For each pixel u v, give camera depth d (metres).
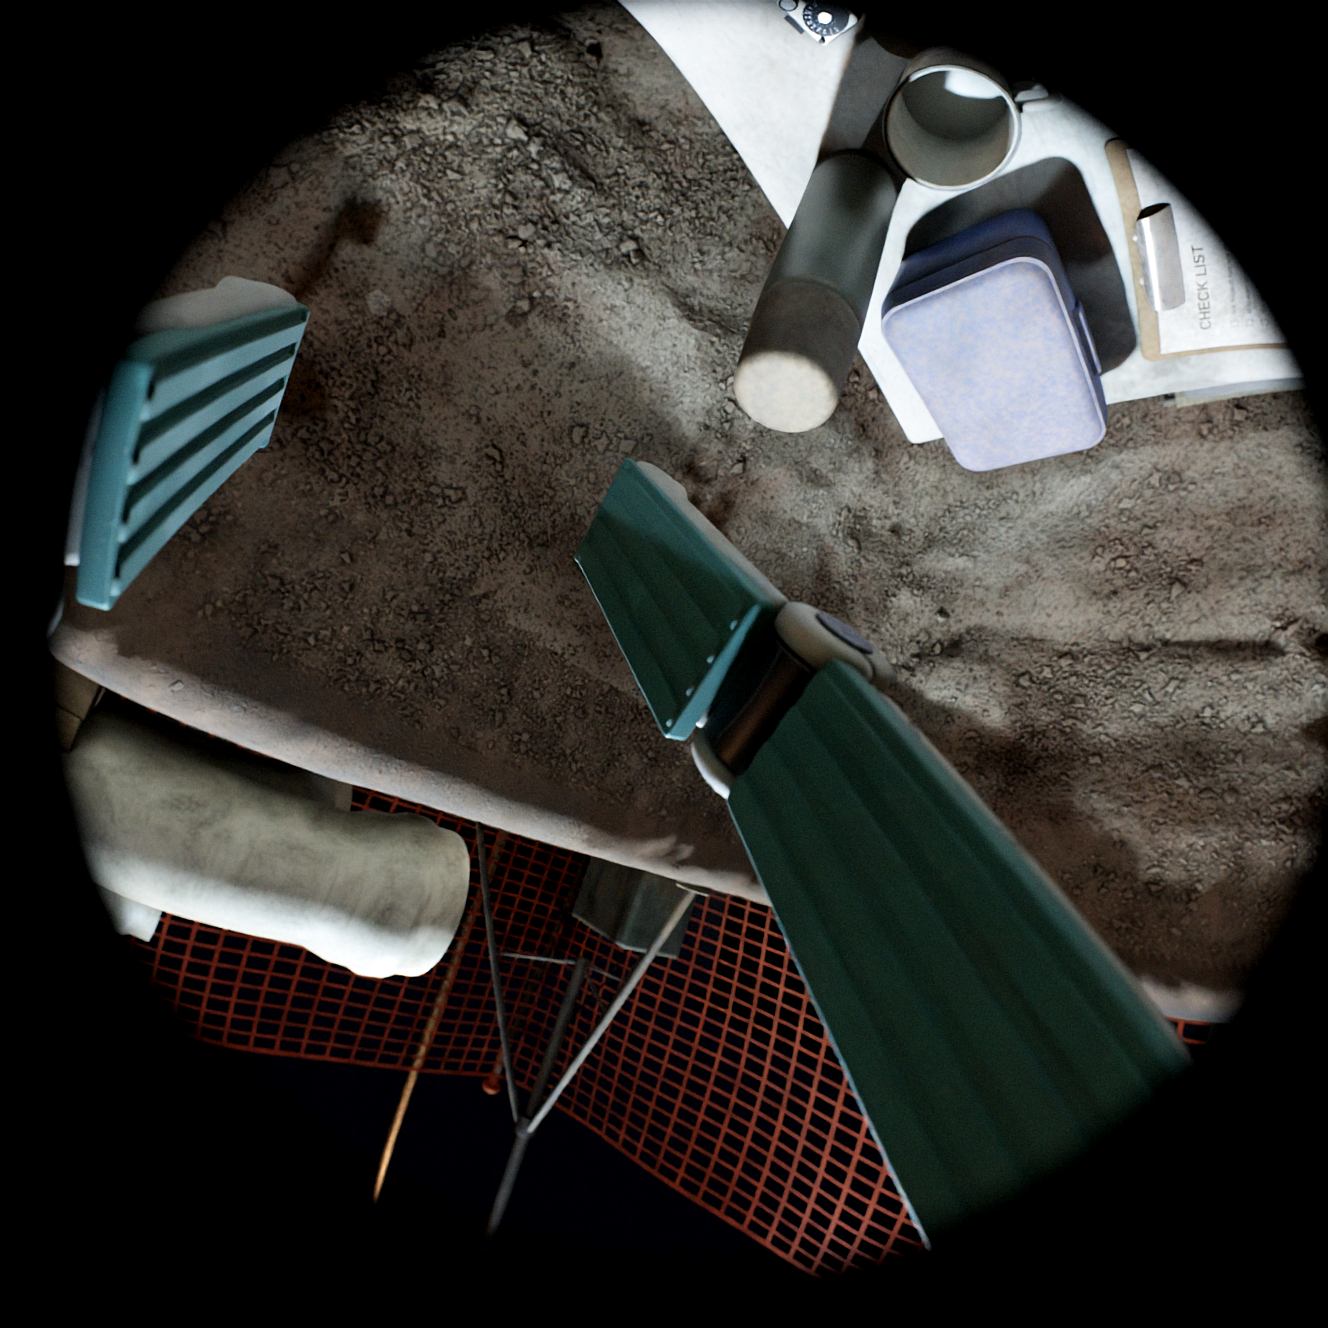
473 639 0.909
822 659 0.067
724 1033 2.081
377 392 0.751
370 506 0.764
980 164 0.352
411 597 0.832
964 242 0.431
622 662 1.147
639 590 0.093
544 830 1.037
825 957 0.051
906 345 0.474
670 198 0.905
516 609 0.959
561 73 0.729
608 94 0.780
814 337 0.331
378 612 0.804
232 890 0.873
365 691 0.794
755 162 0.450
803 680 0.068
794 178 0.454
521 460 0.927
